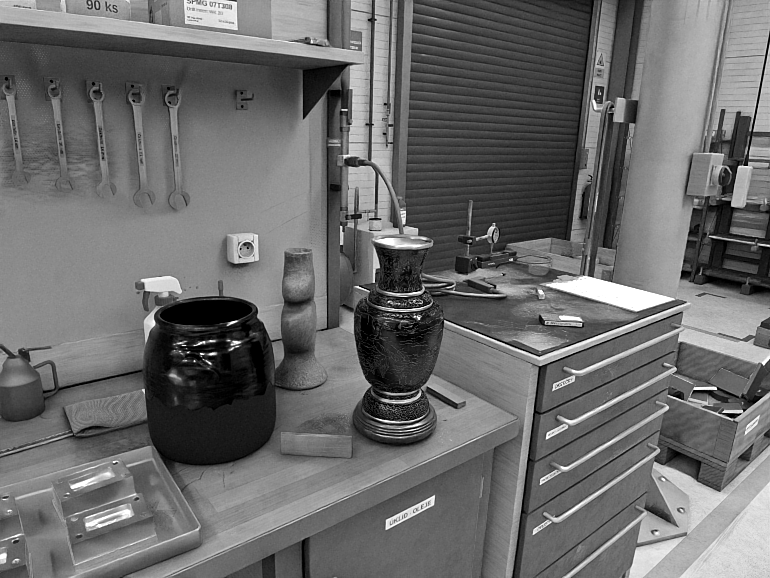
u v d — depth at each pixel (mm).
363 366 1004
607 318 1384
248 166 1333
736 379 2869
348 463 949
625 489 1589
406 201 4908
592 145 6642
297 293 1144
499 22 5102
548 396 1185
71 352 1177
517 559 1303
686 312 4811
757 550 1981
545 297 1550
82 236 1141
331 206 1501
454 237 5404
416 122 4764
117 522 722
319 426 1066
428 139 4896
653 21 1786
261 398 952
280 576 871
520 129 5637
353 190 4610
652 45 1794
